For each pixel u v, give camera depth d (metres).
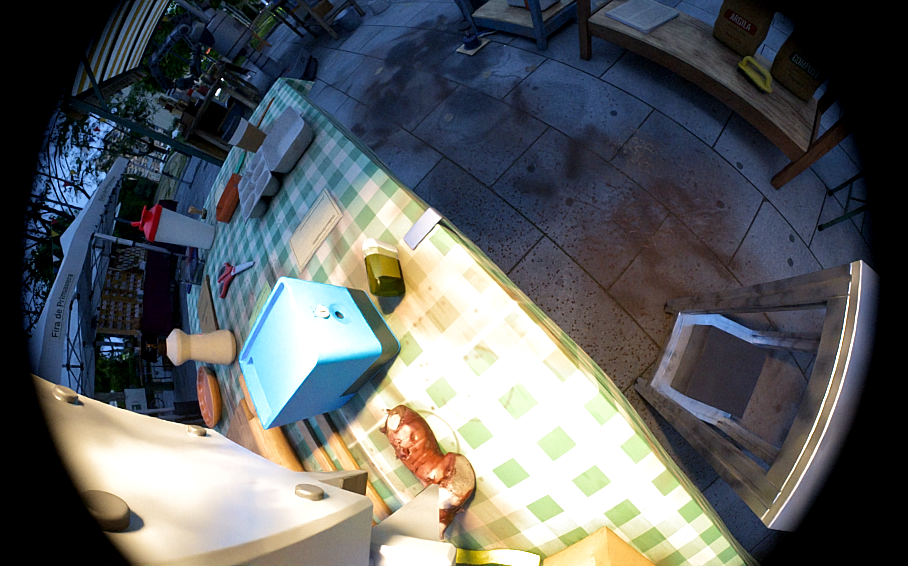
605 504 0.136
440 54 1.282
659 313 0.686
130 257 2.832
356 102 1.525
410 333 0.231
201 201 3.287
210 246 0.540
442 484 0.163
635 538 0.115
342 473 0.114
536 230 0.907
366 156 0.296
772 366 0.444
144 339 2.231
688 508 0.103
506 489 0.172
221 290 0.443
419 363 0.223
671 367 0.533
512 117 1.013
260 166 0.394
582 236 0.835
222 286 0.444
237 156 0.573
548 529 0.148
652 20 0.539
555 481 0.158
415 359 0.225
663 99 0.733
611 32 0.652
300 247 0.319
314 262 0.304
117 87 0.980
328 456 0.252
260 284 0.363
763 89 0.339
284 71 1.823
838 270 0.088
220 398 0.410
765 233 0.516
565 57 0.945
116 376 12.475
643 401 0.658
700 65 0.472
